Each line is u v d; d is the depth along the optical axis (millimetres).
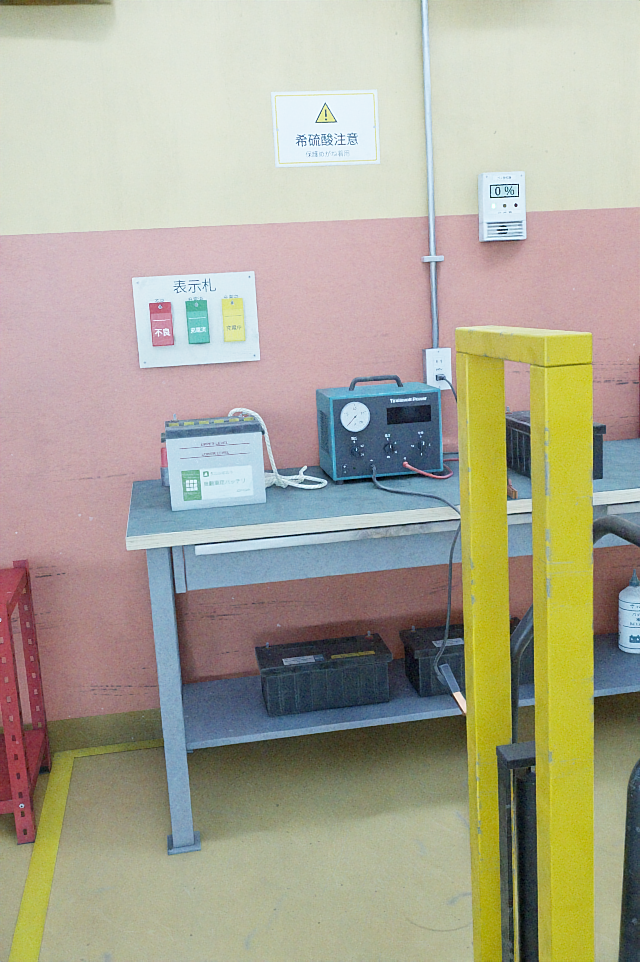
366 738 2807
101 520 2734
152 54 2546
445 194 2743
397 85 2667
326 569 2231
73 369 2649
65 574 2743
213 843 2312
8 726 2295
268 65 2600
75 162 2560
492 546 1191
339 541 2225
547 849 1011
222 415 2741
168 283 2642
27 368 2628
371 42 2636
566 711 977
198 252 2652
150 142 2583
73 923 2042
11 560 2710
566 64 2737
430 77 2679
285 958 1897
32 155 2538
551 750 982
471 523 1181
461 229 2766
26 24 2482
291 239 2689
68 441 2680
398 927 1970
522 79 2723
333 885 2122
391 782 2549
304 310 2729
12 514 2689
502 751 1134
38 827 2423
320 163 2667
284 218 2678
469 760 1270
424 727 2856
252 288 2683
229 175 2633
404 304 2775
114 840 2349
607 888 2058
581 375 917
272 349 2733
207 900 2094
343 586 2893
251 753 2755
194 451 2287
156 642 2192
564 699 974
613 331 2899
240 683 2780
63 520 2716
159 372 2690
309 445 2800
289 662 2550
